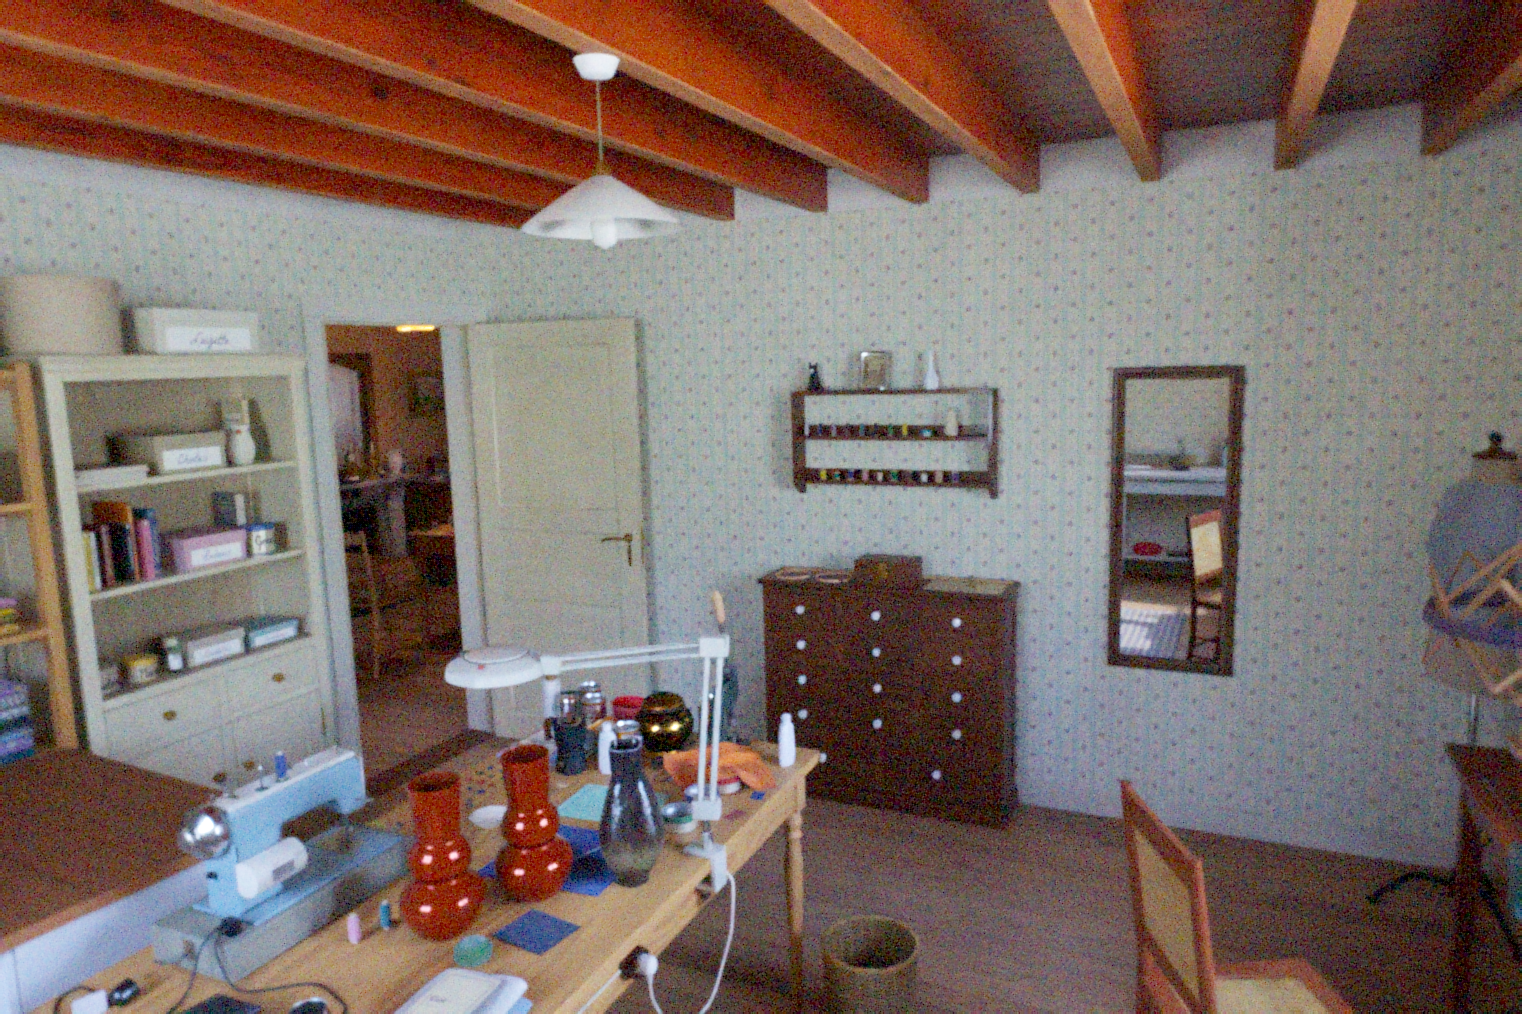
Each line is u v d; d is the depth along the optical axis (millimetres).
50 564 2757
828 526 4361
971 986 2961
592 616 4741
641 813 2049
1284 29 2479
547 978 1789
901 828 3964
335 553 4112
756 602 4559
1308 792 3712
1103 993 2912
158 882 2053
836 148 3044
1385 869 3553
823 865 3692
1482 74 2489
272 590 3701
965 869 3634
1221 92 3078
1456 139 3039
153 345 3041
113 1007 1741
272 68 2239
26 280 2761
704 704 2166
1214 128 3540
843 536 4338
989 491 3951
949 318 4019
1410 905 3322
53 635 2770
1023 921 3292
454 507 5037
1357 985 2915
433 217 4572
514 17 1743
